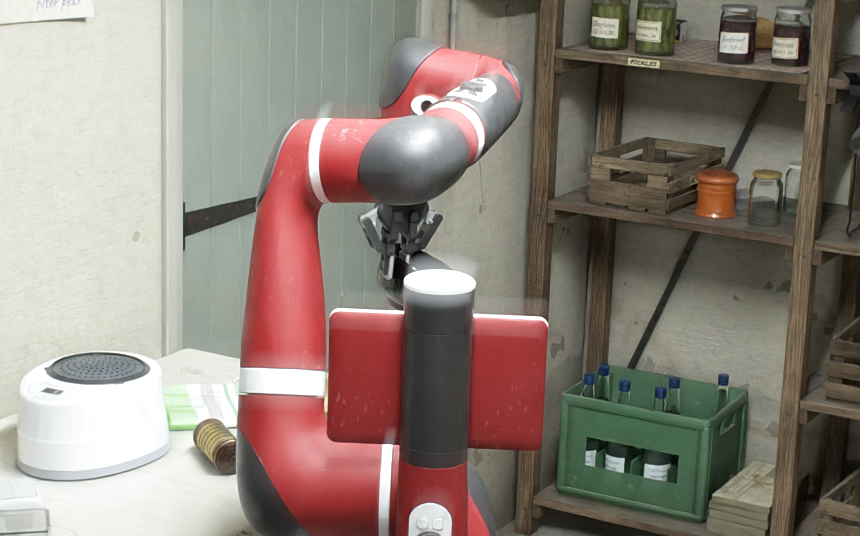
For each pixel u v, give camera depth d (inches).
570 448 186.37
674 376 185.97
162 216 132.58
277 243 89.11
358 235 156.71
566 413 185.50
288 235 89.26
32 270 121.72
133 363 109.61
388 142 87.68
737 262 189.98
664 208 174.57
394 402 86.12
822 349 187.29
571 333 197.83
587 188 178.54
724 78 186.79
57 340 125.07
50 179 121.81
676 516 182.33
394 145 87.53
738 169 187.90
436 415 83.97
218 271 139.88
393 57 103.56
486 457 184.58
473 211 174.25
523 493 187.63
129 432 106.45
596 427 184.48
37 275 122.23
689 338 194.52
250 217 142.44
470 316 83.71
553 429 197.75
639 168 175.15
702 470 179.69
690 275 192.95
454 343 83.31
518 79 101.19
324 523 87.89
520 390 85.77
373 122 89.09
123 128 127.53
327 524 87.92
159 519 100.12
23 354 122.27
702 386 190.31
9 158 118.09
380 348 85.49
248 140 140.62
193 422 113.83
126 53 126.55
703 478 179.86
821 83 163.39
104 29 124.17
